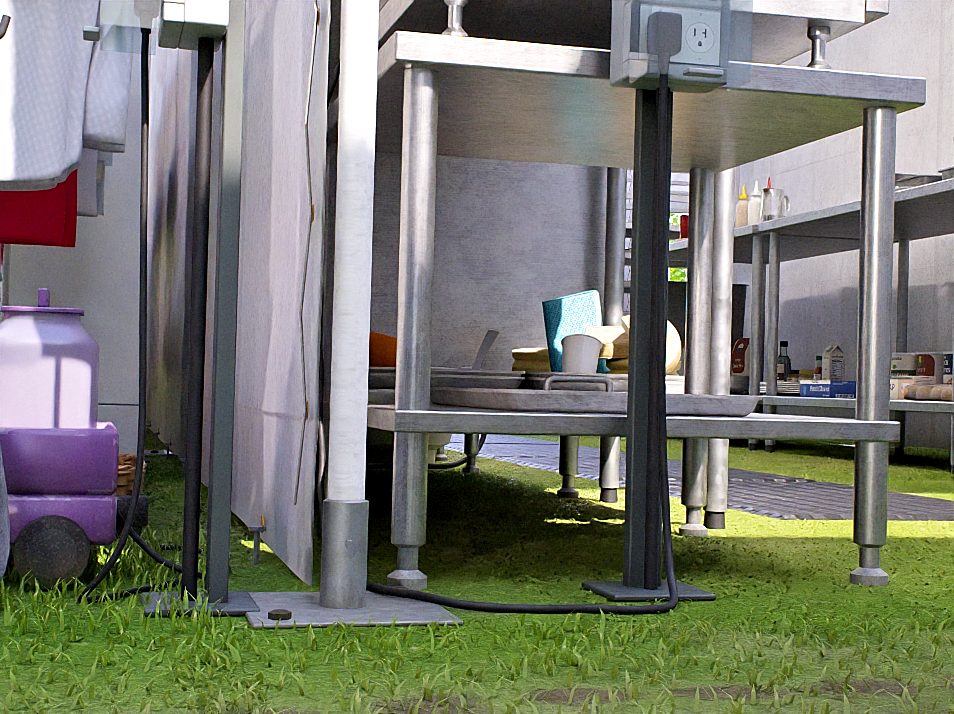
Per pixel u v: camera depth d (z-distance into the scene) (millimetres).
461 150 2191
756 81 1709
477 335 2945
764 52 1916
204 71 1448
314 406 1461
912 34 6203
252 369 2021
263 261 1973
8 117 2209
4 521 1430
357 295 1444
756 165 7625
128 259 3182
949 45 5927
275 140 1842
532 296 2976
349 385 1441
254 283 2040
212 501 1434
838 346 6125
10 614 1321
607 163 2279
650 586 1612
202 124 1447
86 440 1567
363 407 1448
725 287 2432
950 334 5846
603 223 3018
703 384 2292
